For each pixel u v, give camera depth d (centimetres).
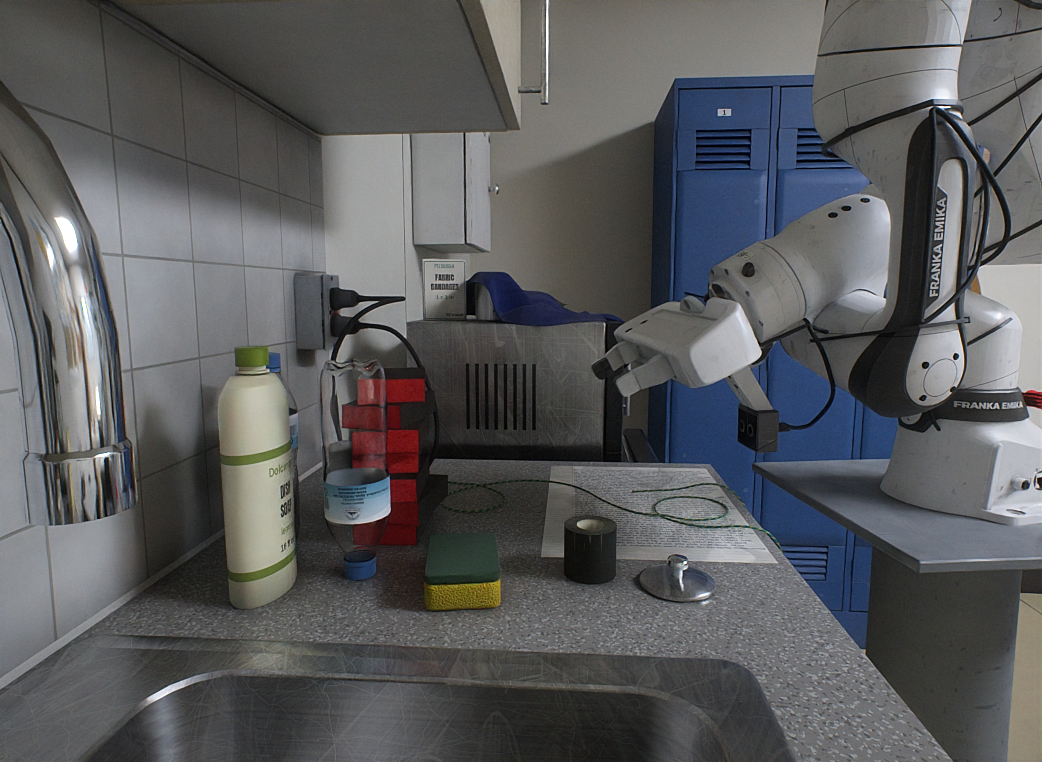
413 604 53.1
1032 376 233.9
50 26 46.1
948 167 49.3
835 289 57.6
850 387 57.5
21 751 36.2
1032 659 200.2
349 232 110.8
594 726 41.7
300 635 48.2
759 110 186.1
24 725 38.3
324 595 54.7
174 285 60.2
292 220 85.6
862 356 55.0
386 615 51.3
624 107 232.7
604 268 240.6
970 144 48.5
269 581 53.1
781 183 188.2
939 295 51.6
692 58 228.8
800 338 62.8
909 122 49.7
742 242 191.3
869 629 79.4
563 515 74.5
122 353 53.3
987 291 231.3
